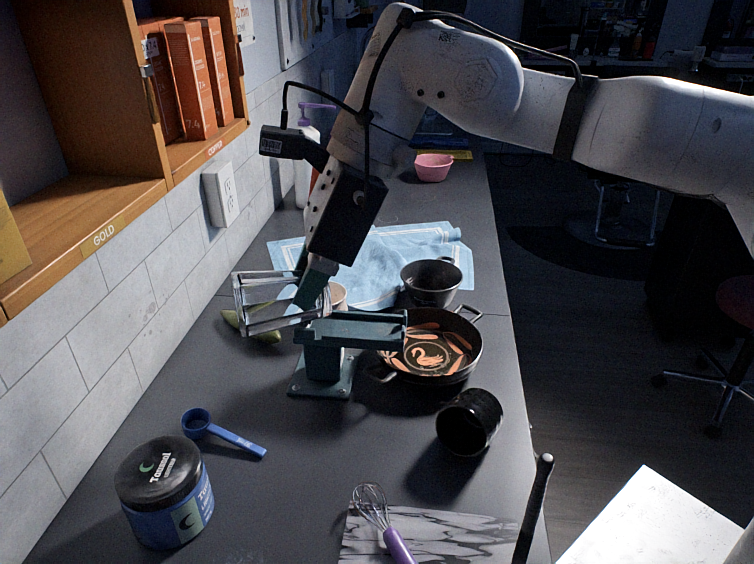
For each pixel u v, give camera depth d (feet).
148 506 1.860
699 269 7.084
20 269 1.421
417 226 4.483
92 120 1.955
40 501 2.053
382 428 2.542
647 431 6.363
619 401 6.801
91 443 2.348
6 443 1.865
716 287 7.173
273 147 1.550
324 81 6.257
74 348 2.193
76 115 1.952
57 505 2.152
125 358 2.570
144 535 1.965
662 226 11.284
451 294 3.324
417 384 2.662
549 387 7.034
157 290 2.830
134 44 1.788
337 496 2.219
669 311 7.515
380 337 2.594
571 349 7.721
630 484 2.924
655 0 13.091
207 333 3.209
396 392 2.755
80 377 2.243
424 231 4.399
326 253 1.581
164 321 2.927
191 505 1.968
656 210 9.536
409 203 4.926
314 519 2.128
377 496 2.218
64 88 1.901
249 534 2.074
